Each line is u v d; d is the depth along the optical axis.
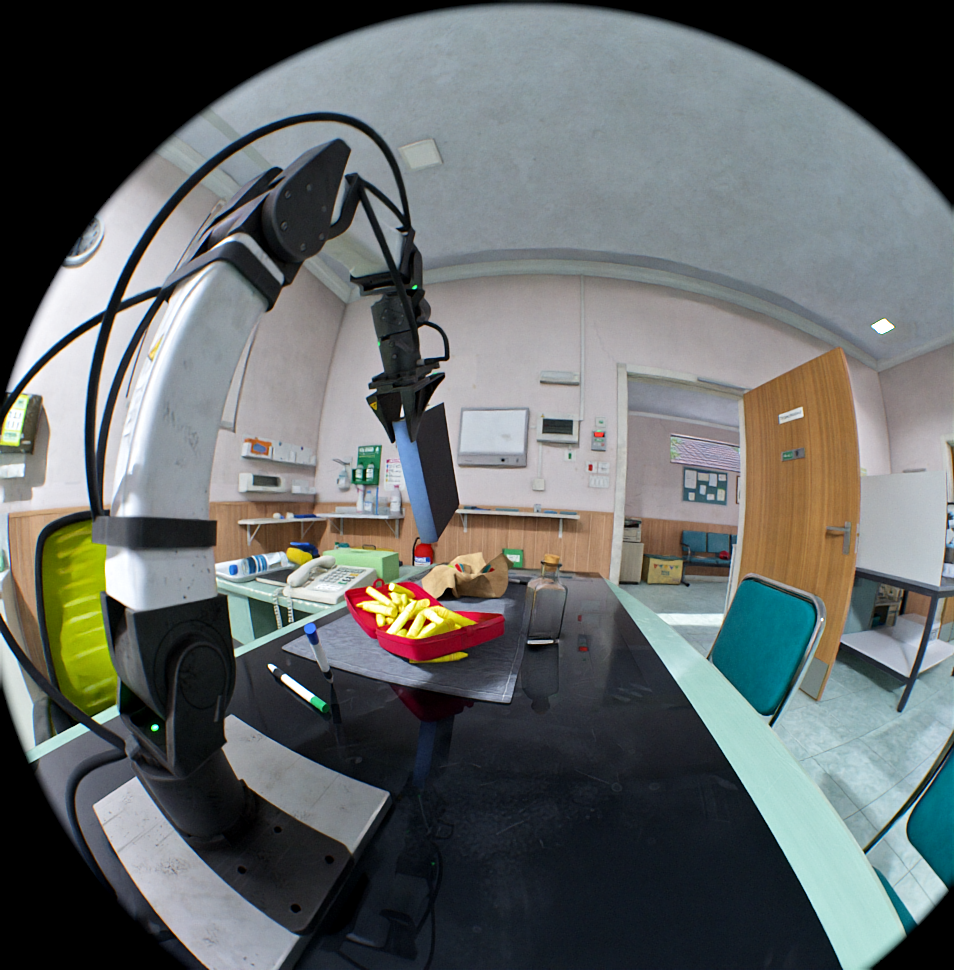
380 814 0.139
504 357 2.171
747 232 0.935
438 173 0.819
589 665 0.411
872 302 0.819
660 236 1.256
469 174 0.859
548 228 1.351
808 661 0.470
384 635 0.375
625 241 1.385
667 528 4.740
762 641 0.625
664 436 4.596
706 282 1.826
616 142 0.569
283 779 0.133
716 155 0.454
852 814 0.376
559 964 0.051
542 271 2.028
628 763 0.217
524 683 0.358
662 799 0.170
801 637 0.498
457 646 0.361
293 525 2.189
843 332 1.571
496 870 0.116
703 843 0.120
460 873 0.111
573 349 2.117
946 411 0.815
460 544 2.344
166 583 0.071
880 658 1.021
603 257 1.837
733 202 0.744
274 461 1.882
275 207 0.055
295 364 1.853
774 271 1.168
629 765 0.214
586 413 2.167
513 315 2.122
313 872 0.070
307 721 0.222
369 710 0.265
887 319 0.844
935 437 1.061
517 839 0.142
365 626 0.423
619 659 0.430
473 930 0.071
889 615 1.686
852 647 1.288
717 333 1.967
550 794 0.186
